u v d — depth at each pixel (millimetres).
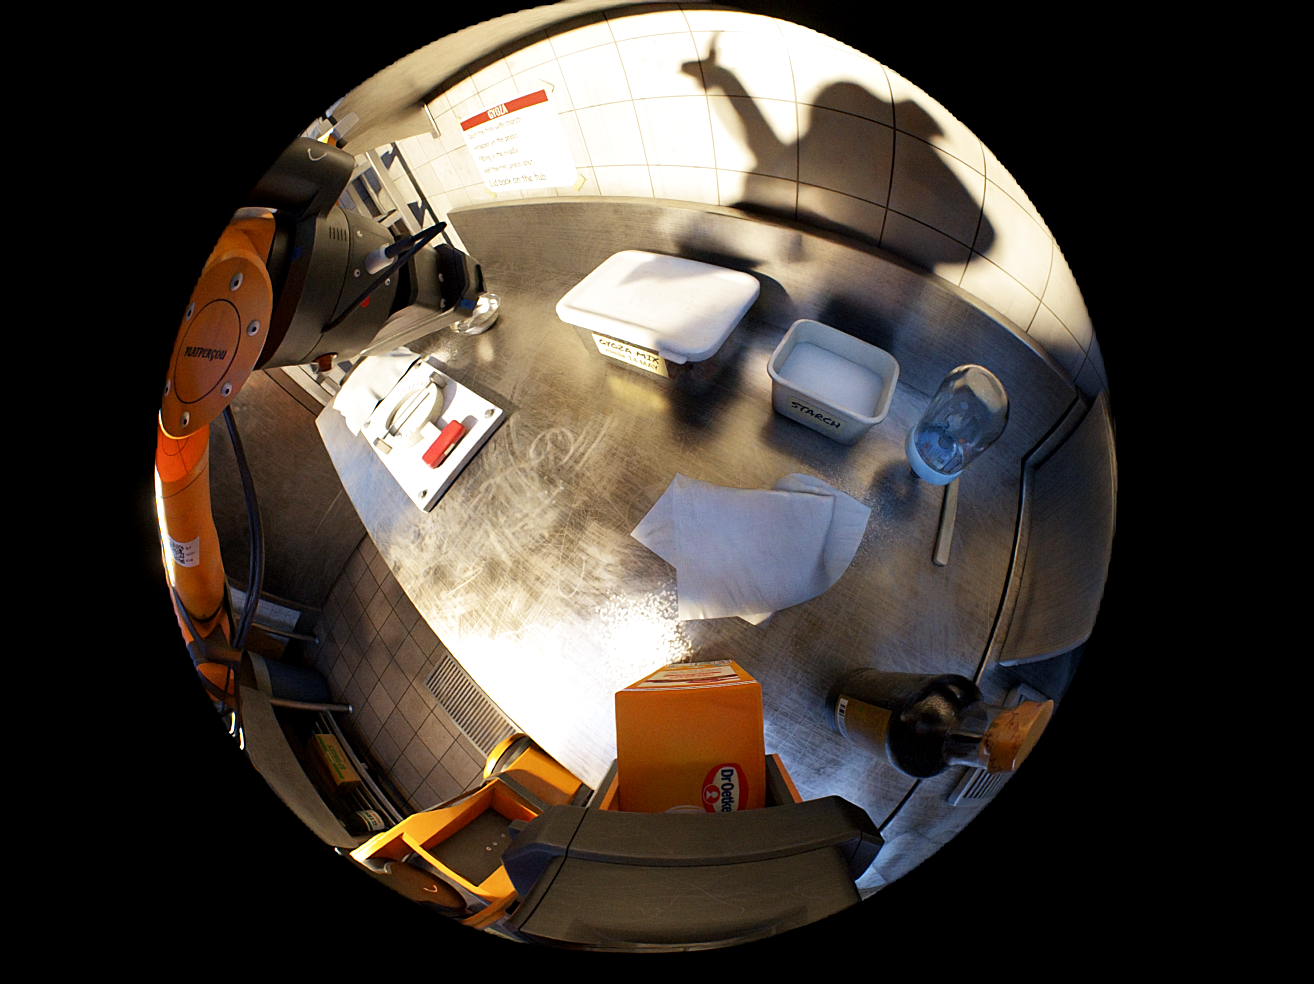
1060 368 163
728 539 316
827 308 360
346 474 492
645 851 59
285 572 1069
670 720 120
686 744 114
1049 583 165
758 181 295
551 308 551
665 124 280
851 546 296
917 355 318
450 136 411
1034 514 239
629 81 234
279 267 71
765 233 328
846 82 121
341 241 94
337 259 96
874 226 256
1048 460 230
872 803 178
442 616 347
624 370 450
